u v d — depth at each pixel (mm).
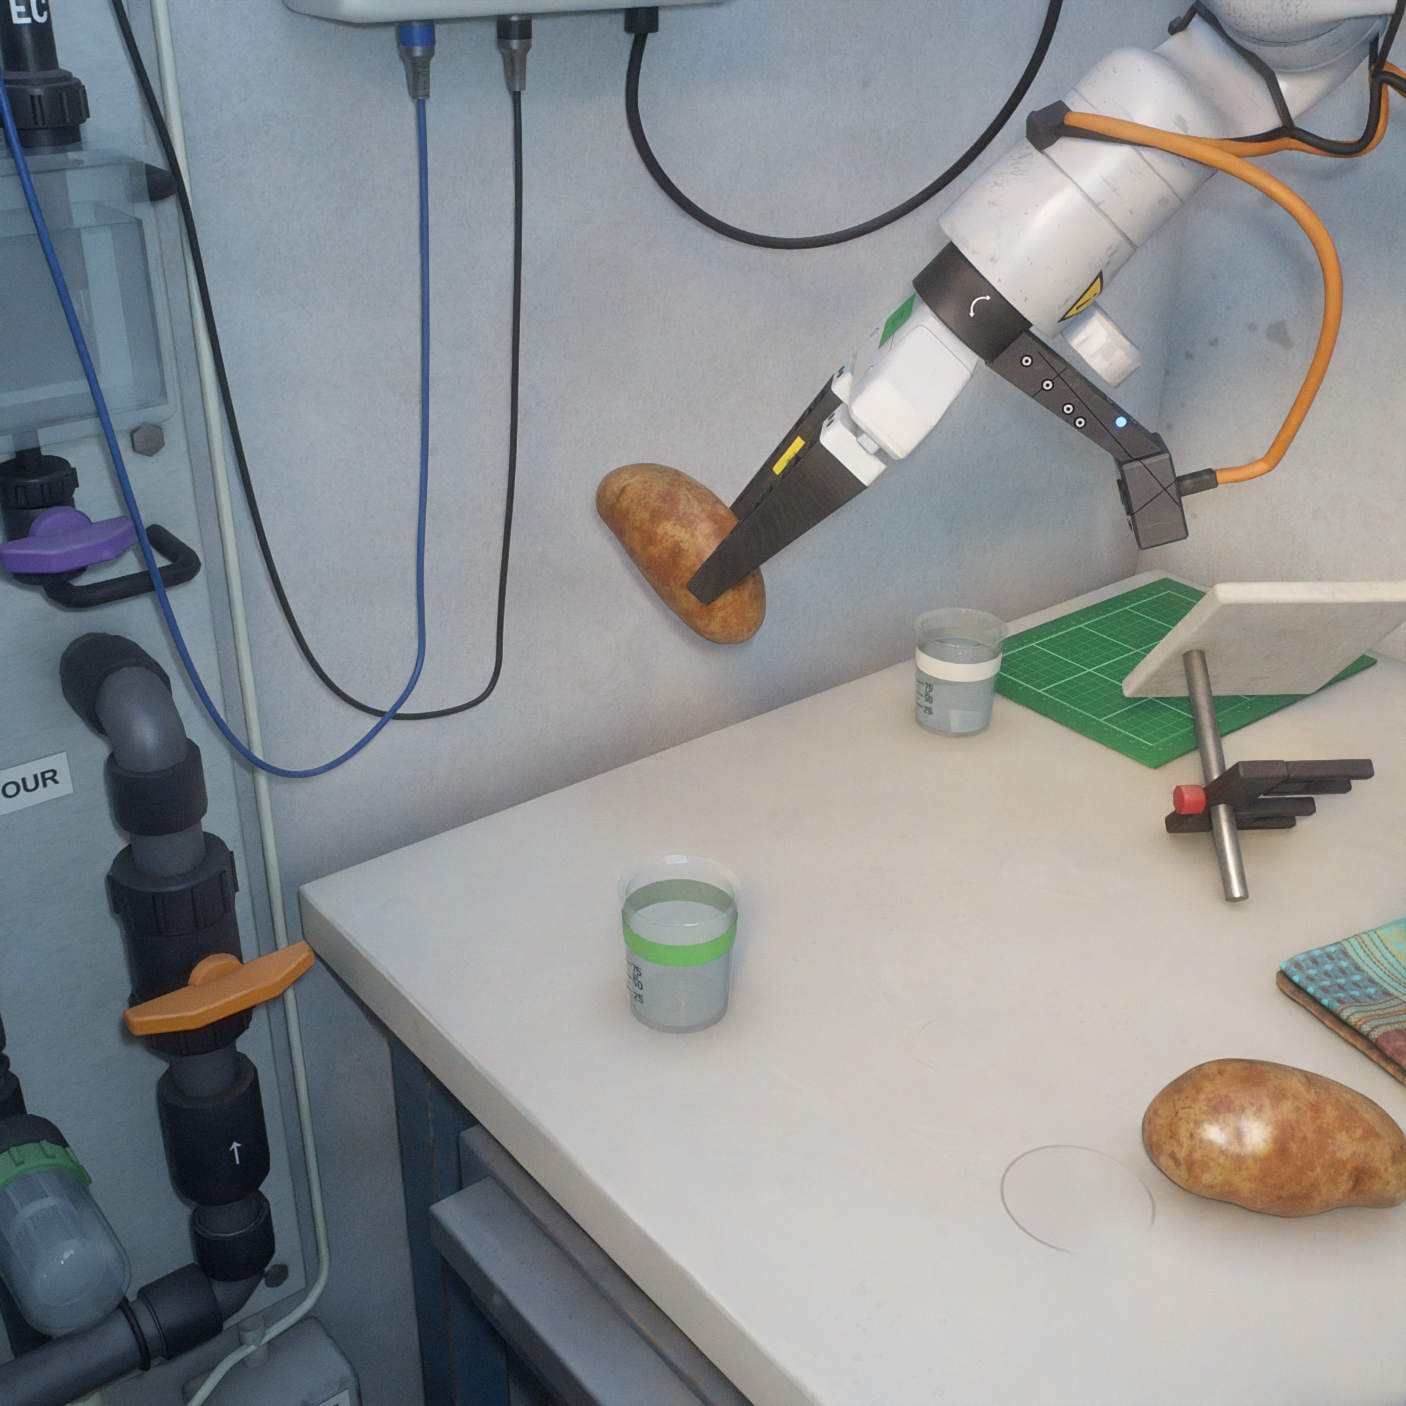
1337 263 660
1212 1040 753
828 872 874
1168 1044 750
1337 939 824
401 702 817
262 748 818
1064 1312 612
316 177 740
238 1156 800
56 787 760
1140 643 1123
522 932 823
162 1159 881
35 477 636
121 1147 861
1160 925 834
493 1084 725
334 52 723
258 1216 838
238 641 787
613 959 804
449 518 855
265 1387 960
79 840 778
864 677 1079
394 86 746
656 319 890
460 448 843
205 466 759
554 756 965
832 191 934
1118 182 678
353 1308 1037
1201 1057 743
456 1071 754
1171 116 665
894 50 923
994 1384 583
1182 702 1046
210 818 819
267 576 801
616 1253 673
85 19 643
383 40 735
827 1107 711
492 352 833
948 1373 587
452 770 921
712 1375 682
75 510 635
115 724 699
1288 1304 616
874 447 693
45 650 732
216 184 712
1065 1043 750
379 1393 1084
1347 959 784
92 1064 830
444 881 862
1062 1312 612
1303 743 1005
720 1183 670
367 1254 1026
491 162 792
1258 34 651
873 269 977
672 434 928
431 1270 955
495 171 795
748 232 837
